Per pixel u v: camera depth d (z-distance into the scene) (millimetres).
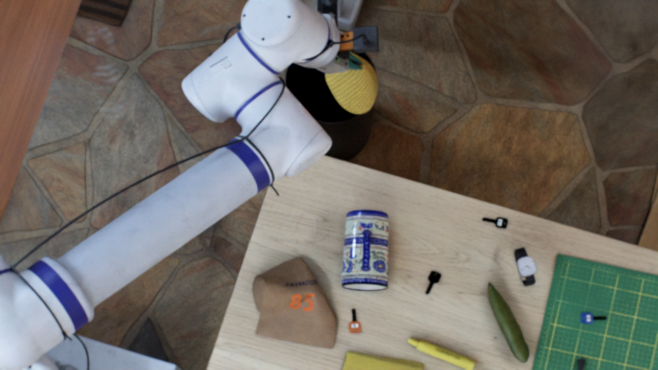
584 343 3415
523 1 4364
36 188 4274
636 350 3413
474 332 3422
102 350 3505
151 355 4197
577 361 3409
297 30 2826
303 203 3470
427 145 4297
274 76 2891
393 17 4356
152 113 4309
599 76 4328
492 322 3426
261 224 3462
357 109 3329
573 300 3431
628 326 3421
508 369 3409
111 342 4203
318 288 3407
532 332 3422
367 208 3468
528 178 4280
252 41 2836
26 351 2666
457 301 3434
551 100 4317
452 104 4316
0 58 1647
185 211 2779
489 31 4350
